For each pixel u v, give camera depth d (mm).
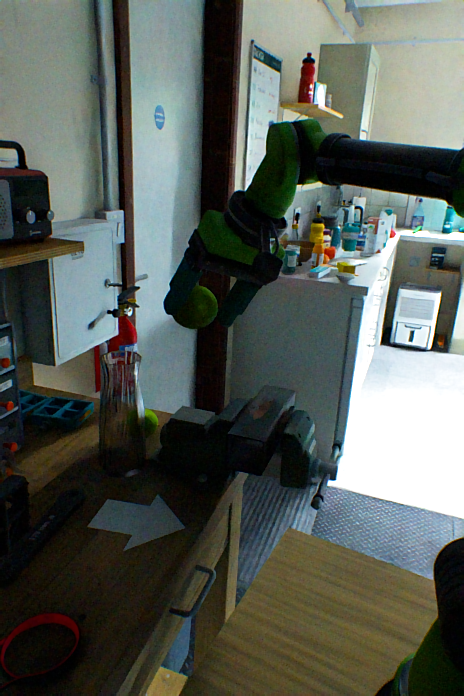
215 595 1142
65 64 1240
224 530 1051
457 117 4353
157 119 1870
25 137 1154
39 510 834
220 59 2132
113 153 1464
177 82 1967
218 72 2149
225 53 2120
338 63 3411
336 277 2539
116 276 1418
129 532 794
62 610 661
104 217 1418
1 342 902
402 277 4844
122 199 1521
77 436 1047
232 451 859
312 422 914
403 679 537
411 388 3677
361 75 3389
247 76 2318
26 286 1194
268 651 674
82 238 1255
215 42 2121
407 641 701
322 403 2623
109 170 1417
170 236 2098
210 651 669
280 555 831
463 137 4379
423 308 4297
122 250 1569
